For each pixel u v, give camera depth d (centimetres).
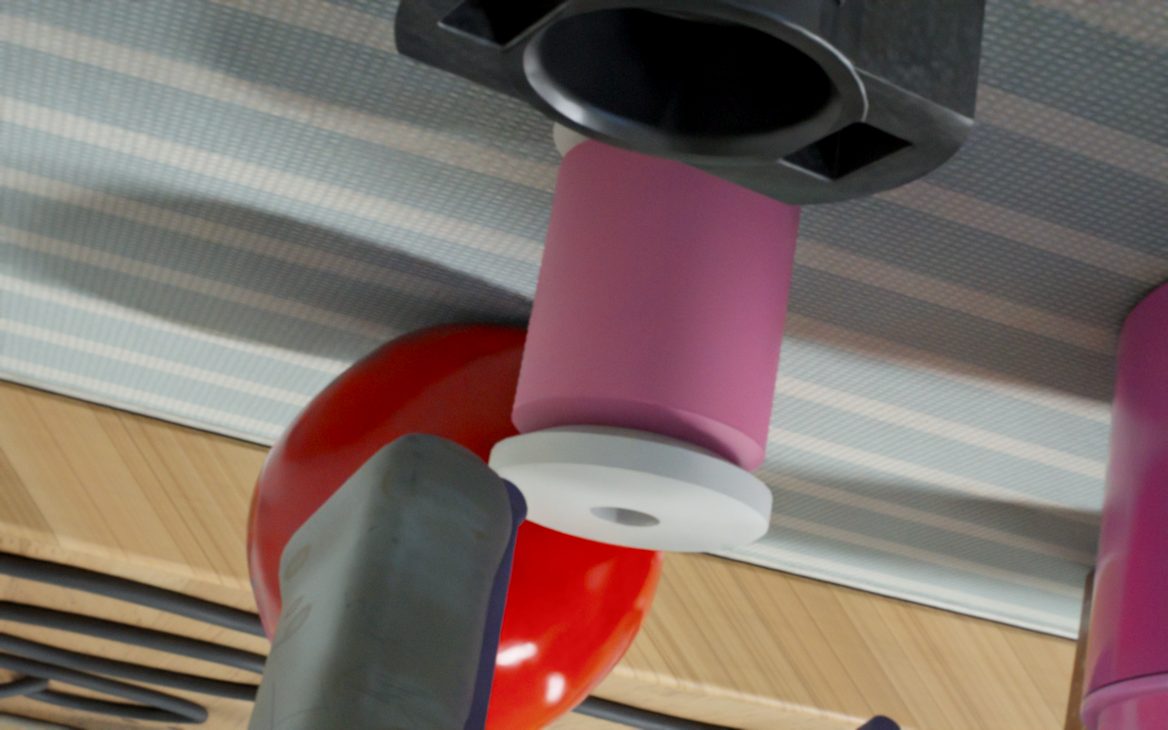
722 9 6.1
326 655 13.4
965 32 6.6
